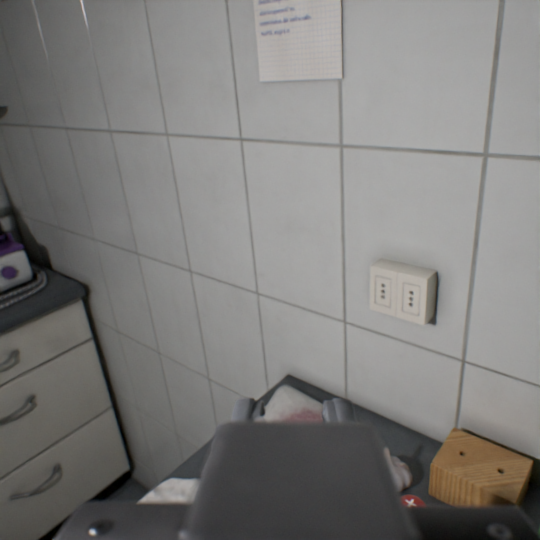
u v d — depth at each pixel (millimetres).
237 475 74
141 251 1169
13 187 1545
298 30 660
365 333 795
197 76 824
